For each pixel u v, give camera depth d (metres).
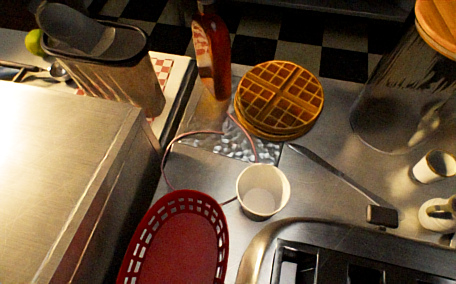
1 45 0.696
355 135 0.545
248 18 2.055
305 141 0.542
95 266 0.386
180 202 0.458
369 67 1.797
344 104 0.581
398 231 0.458
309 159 0.524
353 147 0.533
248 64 1.838
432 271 0.260
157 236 0.454
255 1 1.704
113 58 0.421
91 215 0.352
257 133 0.537
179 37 1.979
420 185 0.494
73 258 0.332
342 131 0.550
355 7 1.629
